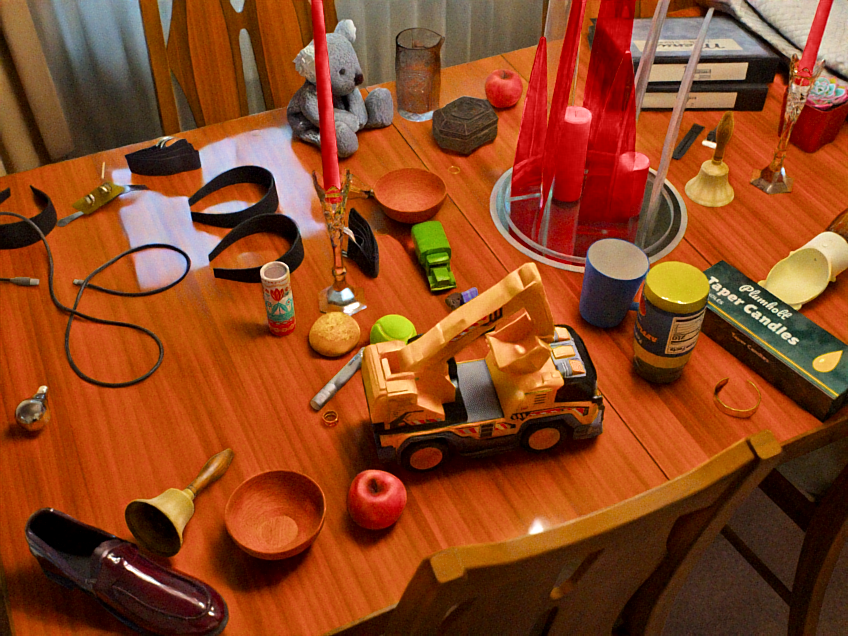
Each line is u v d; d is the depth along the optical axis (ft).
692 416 4.427
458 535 3.984
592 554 3.363
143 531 3.938
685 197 5.549
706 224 5.381
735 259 5.177
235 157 5.813
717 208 5.480
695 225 5.375
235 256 5.189
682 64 5.984
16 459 4.251
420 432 4.005
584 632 4.267
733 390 4.536
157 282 5.046
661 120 6.094
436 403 4.016
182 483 4.163
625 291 4.590
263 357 4.677
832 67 5.983
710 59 5.973
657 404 4.476
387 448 4.032
